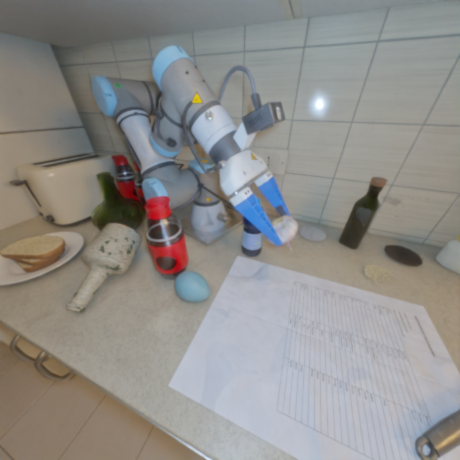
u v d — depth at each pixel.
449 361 0.294
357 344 0.313
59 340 0.313
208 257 0.490
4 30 0.495
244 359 0.292
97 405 0.879
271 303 0.377
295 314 0.357
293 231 0.292
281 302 0.379
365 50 0.395
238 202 0.262
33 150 0.633
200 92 0.247
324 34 0.404
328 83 0.444
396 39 0.373
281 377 0.274
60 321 0.340
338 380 0.271
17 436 0.794
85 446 0.773
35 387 0.932
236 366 0.284
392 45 0.378
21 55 0.565
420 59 0.375
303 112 0.492
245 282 0.421
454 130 0.410
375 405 0.249
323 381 0.270
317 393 0.259
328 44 0.410
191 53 0.513
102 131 0.777
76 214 0.595
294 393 0.258
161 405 0.247
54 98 0.656
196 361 0.289
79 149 0.760
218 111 0.255
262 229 0.280
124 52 0.576
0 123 0.554
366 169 0.508
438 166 0.451
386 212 0.548
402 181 0.493
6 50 0.537
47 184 0.520
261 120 0.220
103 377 0.271
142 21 0.429
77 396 0.905
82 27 0.468
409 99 0.409
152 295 0.390
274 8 0.364
